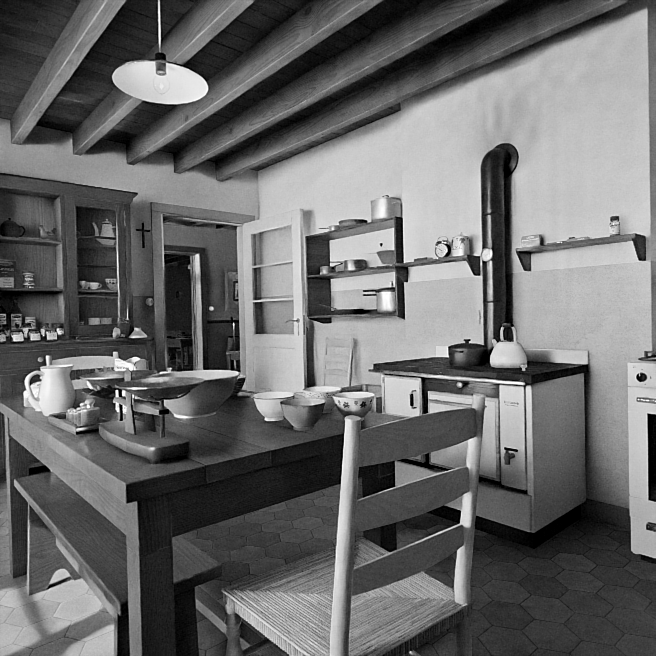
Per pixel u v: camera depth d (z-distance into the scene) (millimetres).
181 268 12451
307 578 1205
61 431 1452
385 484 1500
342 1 2271
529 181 2800
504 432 2314
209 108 3230
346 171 4213
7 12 2466
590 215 2564
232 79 2994
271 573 1227
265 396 1606
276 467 1248
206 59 2954
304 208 4647
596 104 2527
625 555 2200
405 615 1042
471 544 1066
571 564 2133
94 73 3088
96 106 3557
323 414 1612
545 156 2728
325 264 4365
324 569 1245
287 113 3340
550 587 1959
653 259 2390
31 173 3853
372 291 3797
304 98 3162
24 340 3594
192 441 1293
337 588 860
